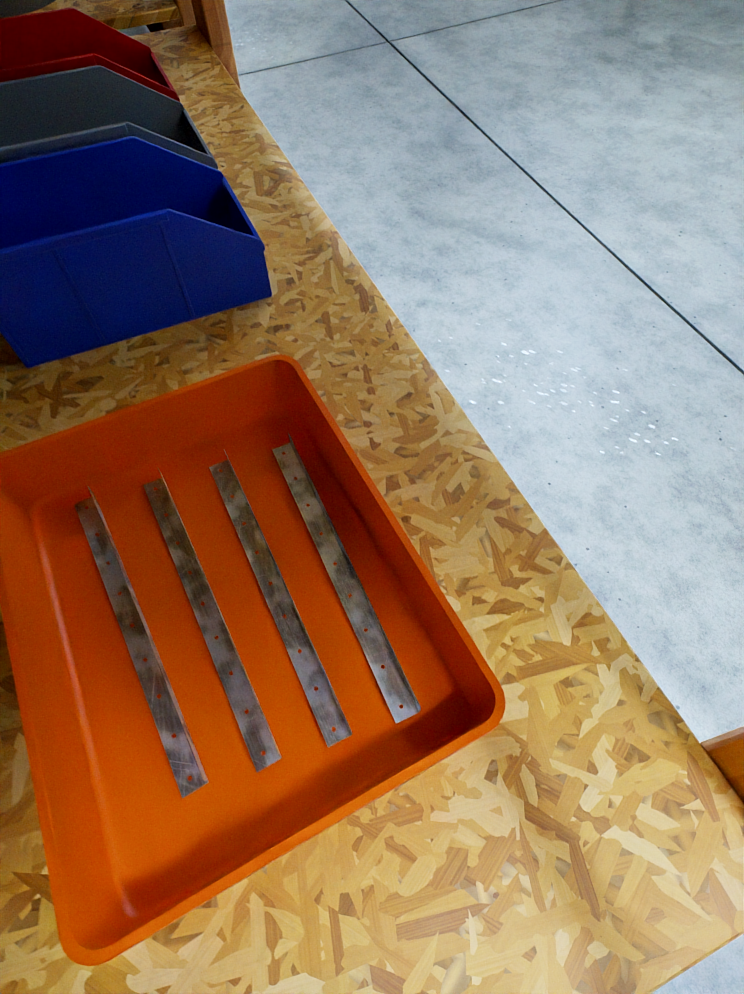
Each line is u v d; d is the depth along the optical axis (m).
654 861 0.380
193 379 0.608
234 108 0.900
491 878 0.376
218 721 0.426
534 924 0.364
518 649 0.453
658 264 1.033
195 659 0.450
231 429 0.568
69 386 0.605
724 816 0.393
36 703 0.386
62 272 0.557
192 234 0.579
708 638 0.680
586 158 1.213
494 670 0.444
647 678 0.440
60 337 0.606
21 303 0.563
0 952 0.362
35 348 0.604
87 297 0.585
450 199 1.148
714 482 0.792
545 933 0.361
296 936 0.362
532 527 0.509
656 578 0.720
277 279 0.690
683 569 0.725
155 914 0.364
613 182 1.166
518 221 1.107
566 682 0.439
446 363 0.917
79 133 0.624
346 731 0.418
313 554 0.496
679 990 0.519
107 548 0.499
